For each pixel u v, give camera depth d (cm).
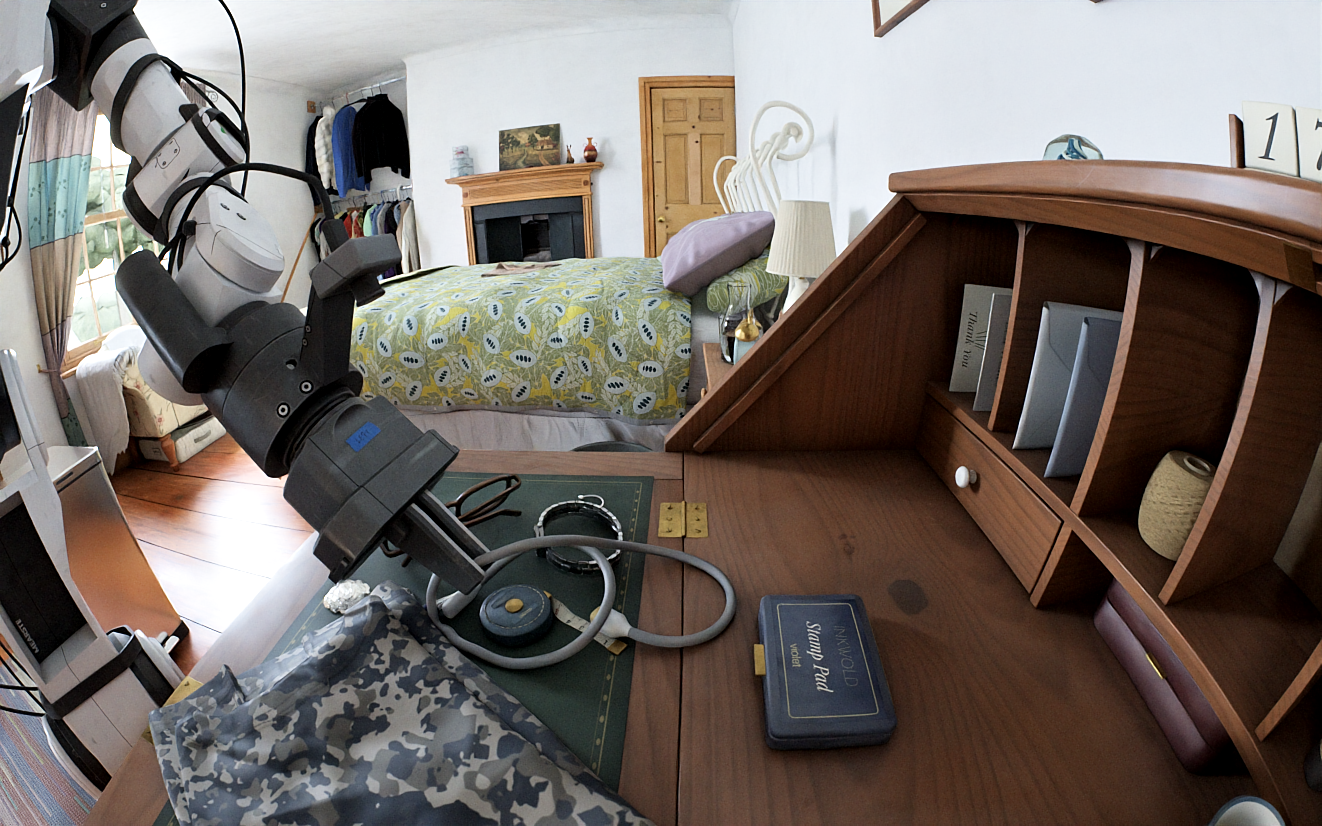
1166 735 13.1
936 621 26.6
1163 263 16.0
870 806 16.6
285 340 23.2
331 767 17.6
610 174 363.7
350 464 23.8
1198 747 10.3
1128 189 13.0
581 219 378.2
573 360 153.7
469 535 28.3
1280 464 10.5
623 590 31.9
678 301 158.1
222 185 31.2
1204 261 15.2
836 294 42.6
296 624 27.4
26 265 116.9
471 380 158.9
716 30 308.9
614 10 290.5
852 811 16.6
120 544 84.6
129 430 169.6
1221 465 11.8
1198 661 10.8
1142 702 16.0
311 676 21.9
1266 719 5.4
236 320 22.3
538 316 154.5
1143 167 11.7
